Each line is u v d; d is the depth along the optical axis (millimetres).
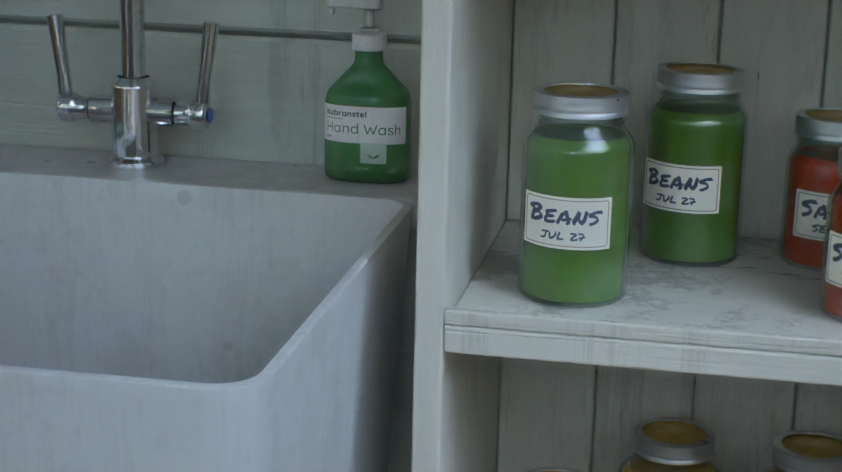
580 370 1516
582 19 1434
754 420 1497
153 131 1480
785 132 1425
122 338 1463
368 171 1436
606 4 1426
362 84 1424
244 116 1524
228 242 1427
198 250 1433
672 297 1266
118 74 1537
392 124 1425
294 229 1413
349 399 1204
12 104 1565
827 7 1392
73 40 1537
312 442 1095
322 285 1418
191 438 947
